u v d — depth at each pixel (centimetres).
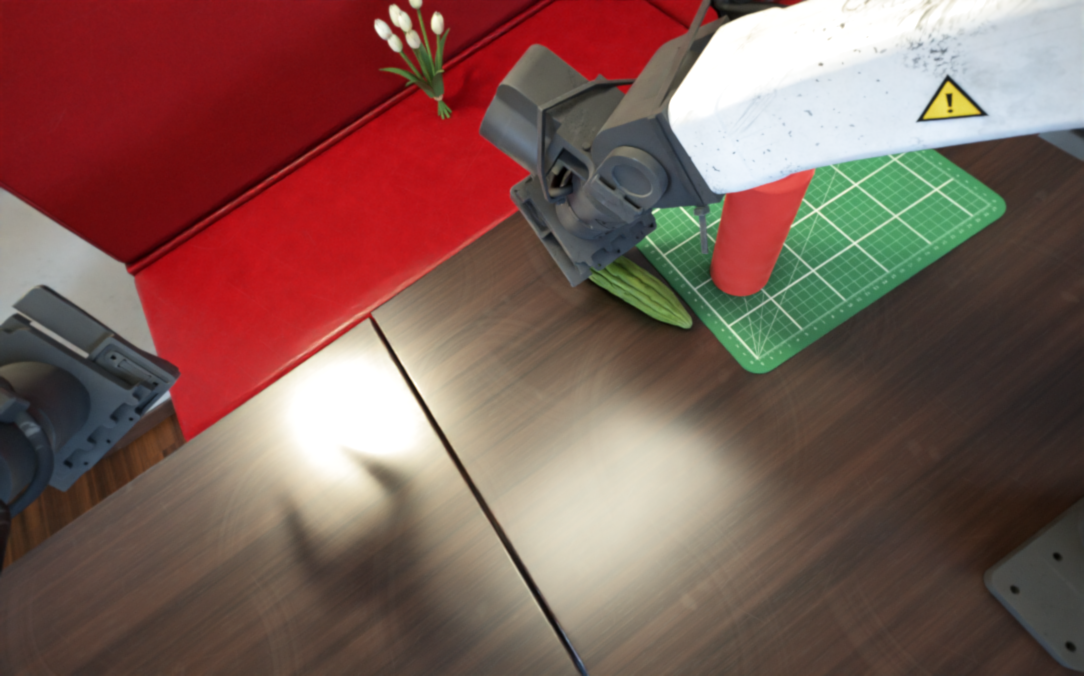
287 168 120.7
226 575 49.1
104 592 50.7
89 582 51.5
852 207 51.7
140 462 179.4
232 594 48.2
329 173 116.9
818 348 47.0
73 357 33.1
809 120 20.1
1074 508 37.9
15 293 126.9
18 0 81.1
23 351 31.9
